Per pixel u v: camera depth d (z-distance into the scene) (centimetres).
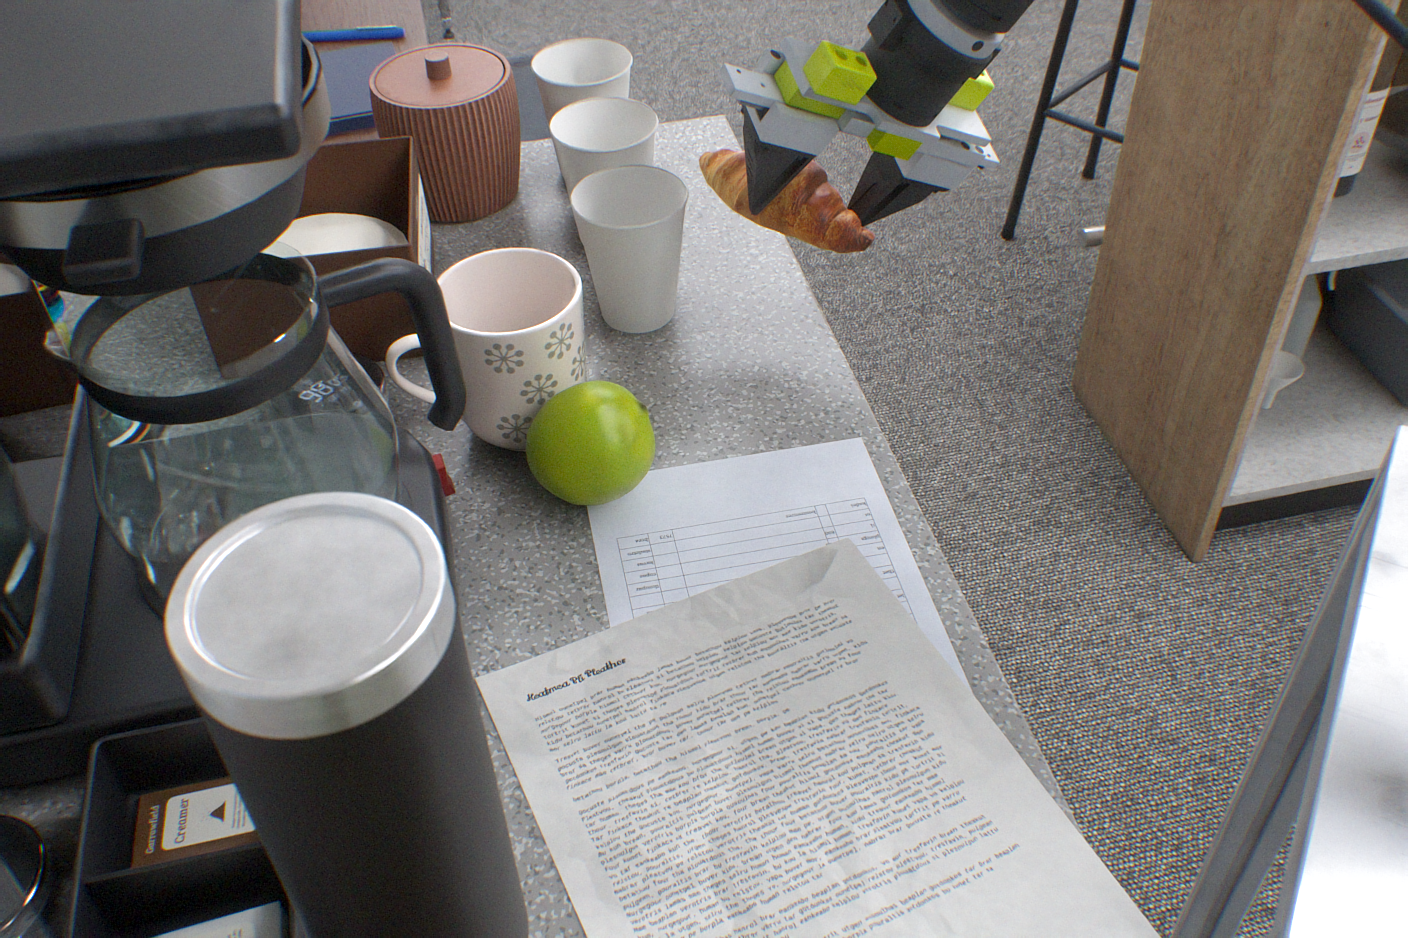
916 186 79.4
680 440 78.3
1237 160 162.8
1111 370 206.0
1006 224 252.7
